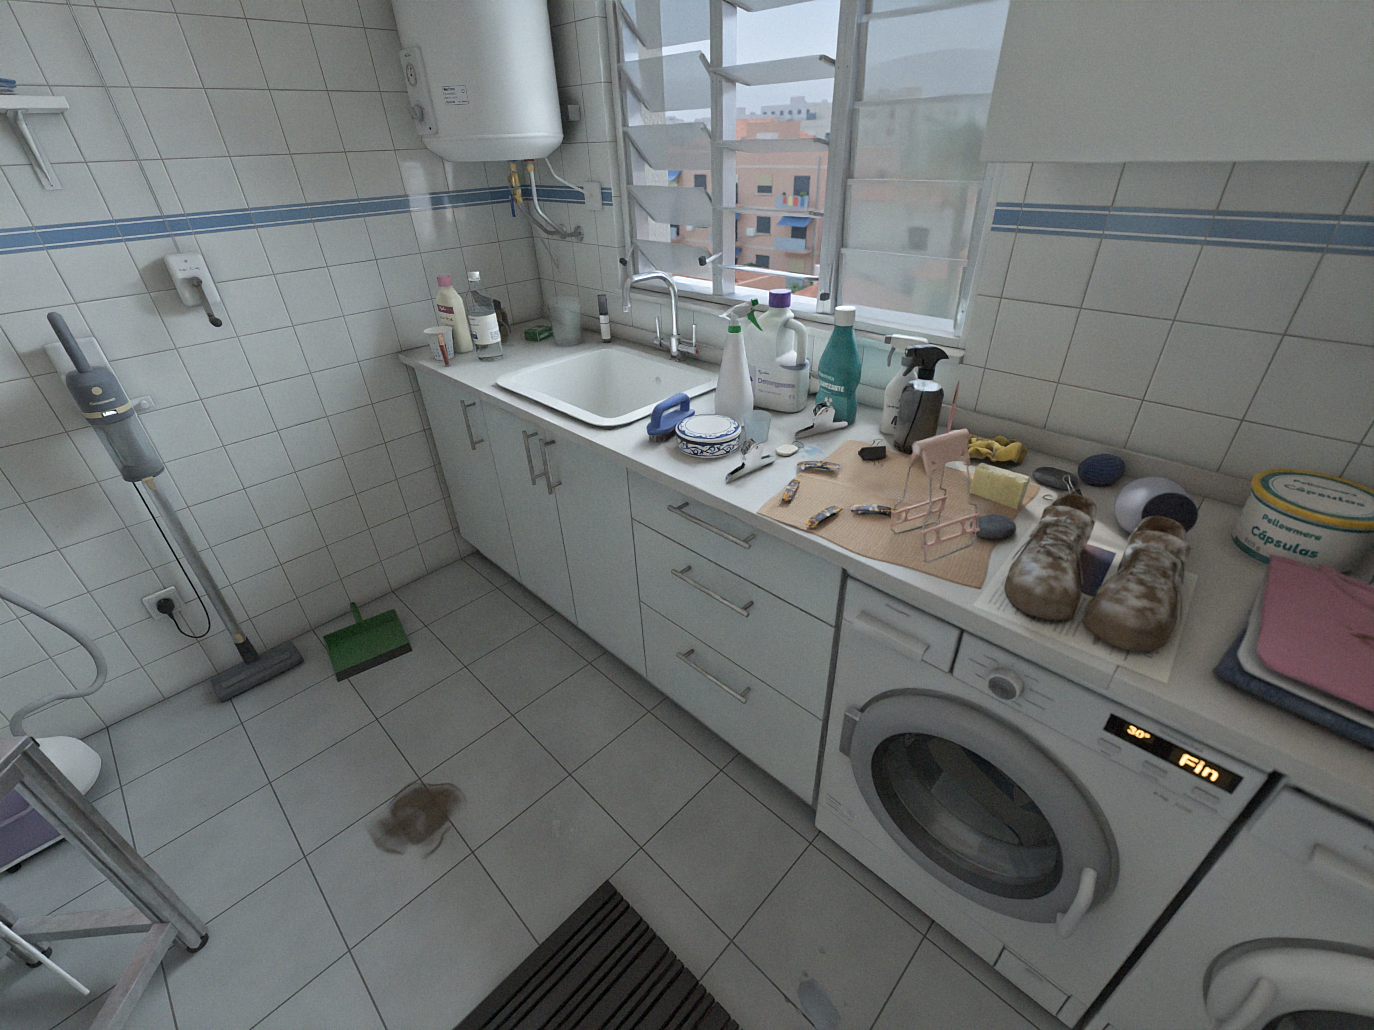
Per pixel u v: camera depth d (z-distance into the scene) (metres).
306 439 2.006
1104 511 1.106
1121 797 0.895
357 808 1.630
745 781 1.661
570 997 1.233
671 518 1.407
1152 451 1.180
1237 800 0.774
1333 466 1.008
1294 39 0.655
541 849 1.520
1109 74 0.769
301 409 1.965
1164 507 0.941
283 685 2.015
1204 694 0.748
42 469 1.584
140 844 1.564
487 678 2.012
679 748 1.758
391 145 1.884
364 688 1.992
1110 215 1.081
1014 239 1.201
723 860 1.482
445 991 1.271
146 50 1.457
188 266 1.604
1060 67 0.799
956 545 1.030
